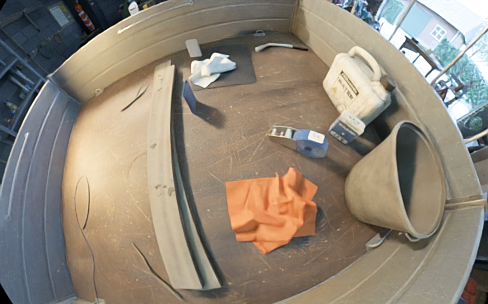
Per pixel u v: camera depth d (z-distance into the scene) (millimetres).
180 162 431
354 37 403
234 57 630
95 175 390
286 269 314
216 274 295
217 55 566
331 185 410
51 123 313
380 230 339
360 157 447
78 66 370
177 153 428
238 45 680
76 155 417
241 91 541
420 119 269
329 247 335
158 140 410
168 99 474
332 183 413
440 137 203
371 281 186
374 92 326
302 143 393
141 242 320
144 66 644
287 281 297
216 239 348
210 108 509
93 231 298
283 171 427
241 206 386
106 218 331
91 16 1081
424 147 232
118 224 331
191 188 402
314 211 364
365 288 176
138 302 218
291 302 251
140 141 456
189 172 420
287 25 732
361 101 376
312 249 336
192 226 340
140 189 389
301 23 661
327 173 425
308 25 616
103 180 386
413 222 200
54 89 314
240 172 424
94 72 474
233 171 425
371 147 464
